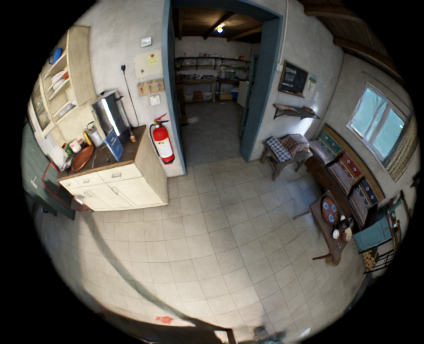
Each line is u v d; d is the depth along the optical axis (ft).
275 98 3.610
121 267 1.737
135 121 2.687
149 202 3.338
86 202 2.188
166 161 3.518
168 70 2.067
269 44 2.258
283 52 2.264
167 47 1.613
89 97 1.255
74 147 1.658
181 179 4.934
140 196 2.943
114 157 1.890
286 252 2.836
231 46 8.950
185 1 0.808
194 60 9.358
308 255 2.541
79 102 0.944
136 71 1.748
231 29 5.248
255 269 2.508
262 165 5.867
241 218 3.901
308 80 3.187
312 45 1.912
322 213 2.601
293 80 3.108
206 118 9.132
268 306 1.280
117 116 1.744
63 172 1.158
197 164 5.621
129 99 2.173
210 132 7.668
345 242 1.606
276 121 4.492
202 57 8.885
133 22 0.695
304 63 2.583
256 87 3.769
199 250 2.973
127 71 1.629
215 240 3.276
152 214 3.633
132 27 0.800
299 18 1.077
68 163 1.331
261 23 3.328
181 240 3.145
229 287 2.047
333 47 1.696
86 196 2.014
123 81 1.755
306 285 1.556
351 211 2.572
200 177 5.099
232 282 2.188
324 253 2.368
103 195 2.322
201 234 3.390
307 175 5.523
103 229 2.507
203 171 5.349
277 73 2.856
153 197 3.183
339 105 3.857
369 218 1.617
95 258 1.368
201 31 5.863
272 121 4.427
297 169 5.562
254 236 3.401
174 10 1.926
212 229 3.554
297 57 2.397
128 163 1.926
